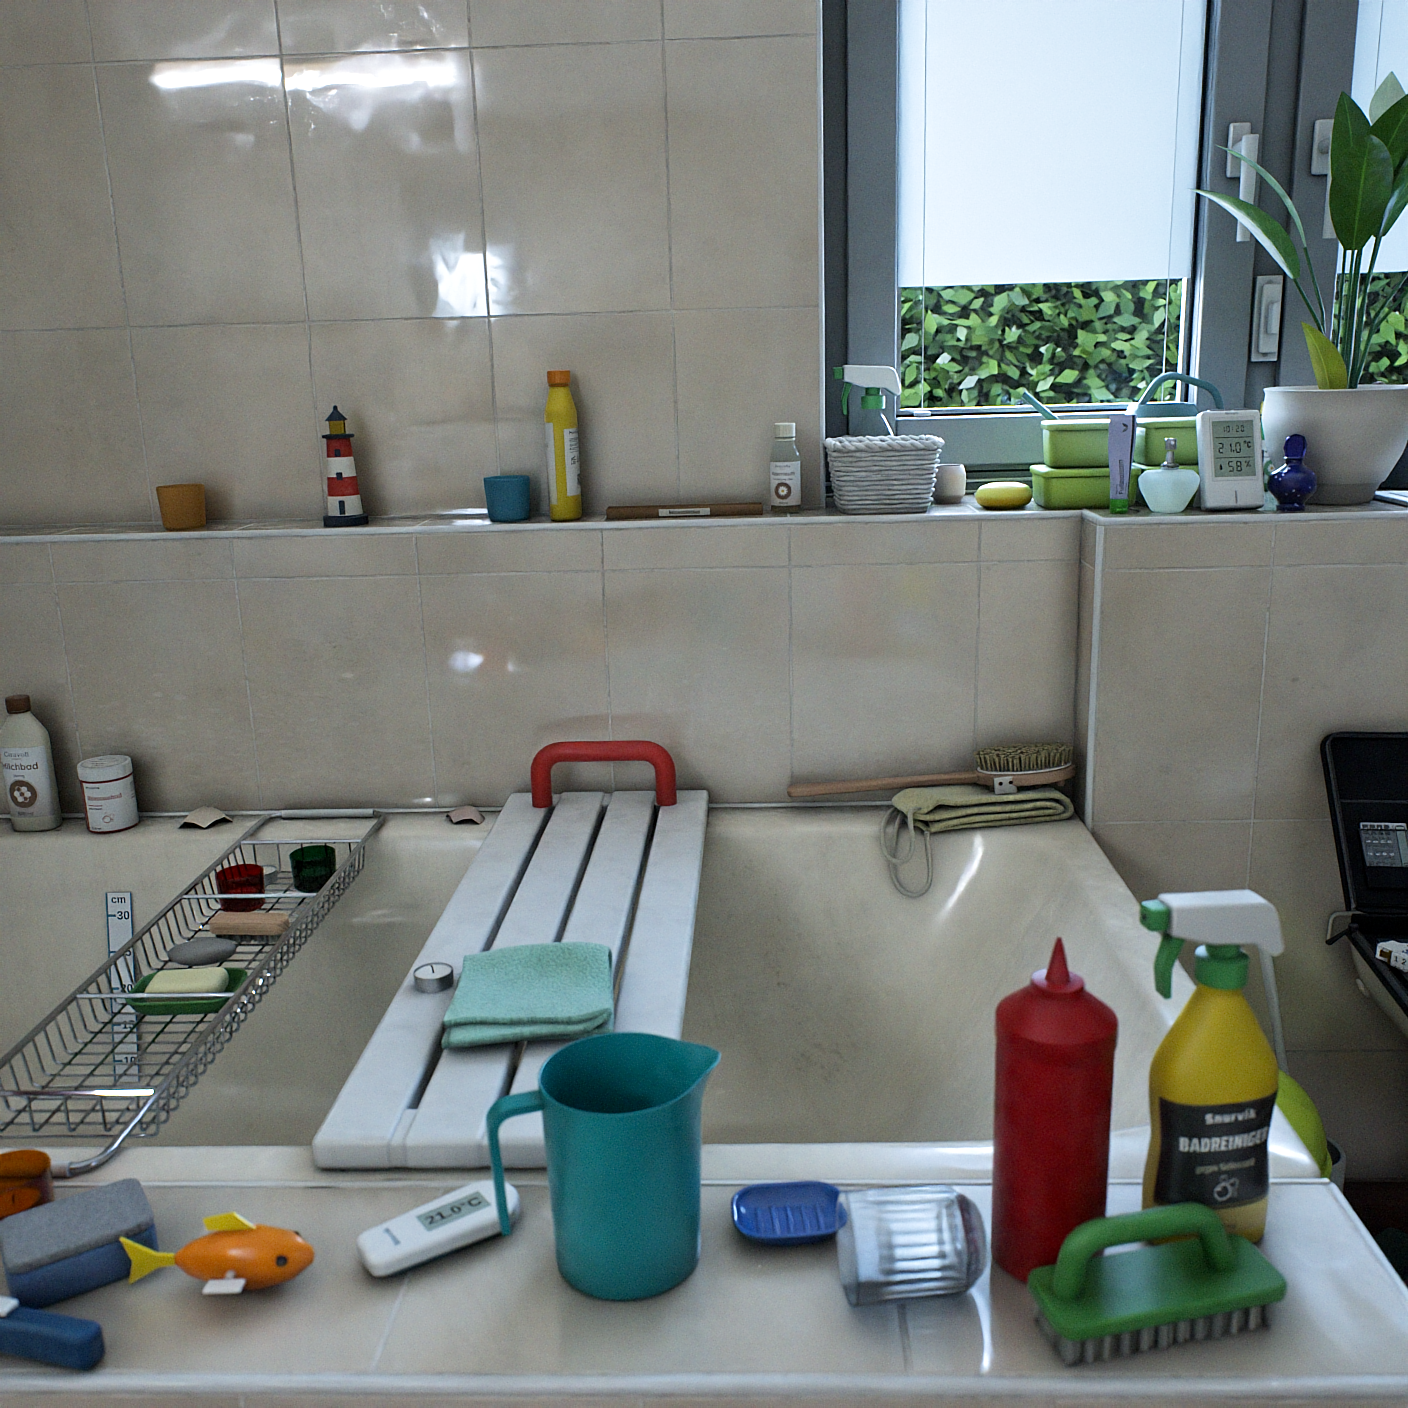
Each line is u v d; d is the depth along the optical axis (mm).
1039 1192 897
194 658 1888
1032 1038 873
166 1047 1877
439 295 1859
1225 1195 931
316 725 1906
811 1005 1827
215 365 1895
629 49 1772
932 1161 1061
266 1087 1867
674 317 1855
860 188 1938
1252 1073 913
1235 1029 909
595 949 1295
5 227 1858
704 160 1803
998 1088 911
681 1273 926
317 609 1864
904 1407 838
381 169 1821
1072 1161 888
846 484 1813
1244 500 1728
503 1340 881
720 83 1779
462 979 1275
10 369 1907
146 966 1870
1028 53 1923
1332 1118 1901
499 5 1765
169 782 1936
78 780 1941
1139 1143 1077
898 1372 843
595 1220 897
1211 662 1745
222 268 1861
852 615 1838
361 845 1775
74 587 1869
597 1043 976
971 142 1955
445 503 1931
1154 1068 930
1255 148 1848
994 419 2011
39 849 1862
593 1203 893
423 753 1911
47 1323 868
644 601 1844
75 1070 1880
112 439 1926
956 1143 1086
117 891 1862
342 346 1882
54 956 1873
